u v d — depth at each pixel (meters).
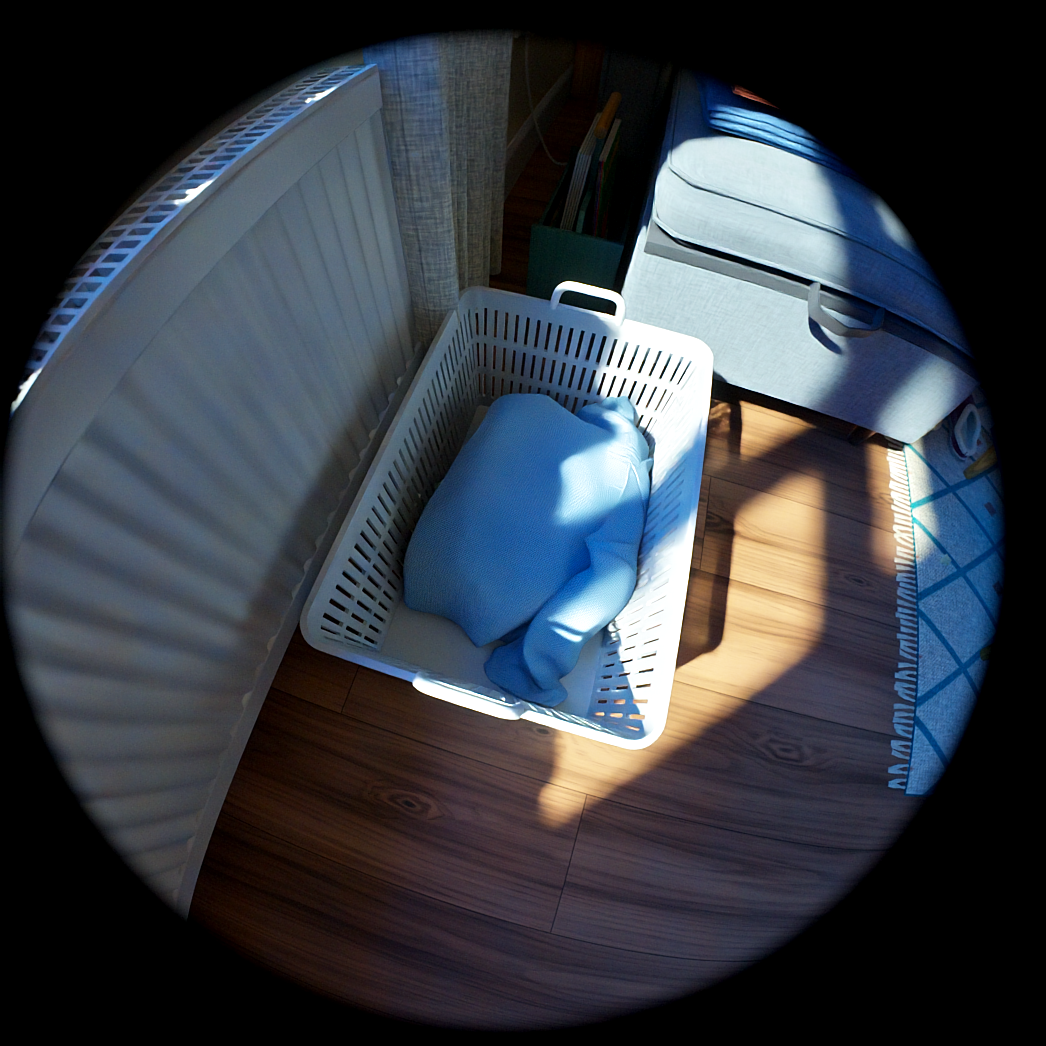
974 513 0.785
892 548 0.755
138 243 0.217
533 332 0.668
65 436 0.202
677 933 0.522
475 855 0.562
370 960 0.501
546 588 0.584
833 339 0.612
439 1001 0.481
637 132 0.857
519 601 0.586
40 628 0.210
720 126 0.504
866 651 0.679
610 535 0.589
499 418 0.627
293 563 0.489
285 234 0.321
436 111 0.380
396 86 0.354
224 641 0.397
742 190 0.480
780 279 0.562
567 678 0.653
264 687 0.490
